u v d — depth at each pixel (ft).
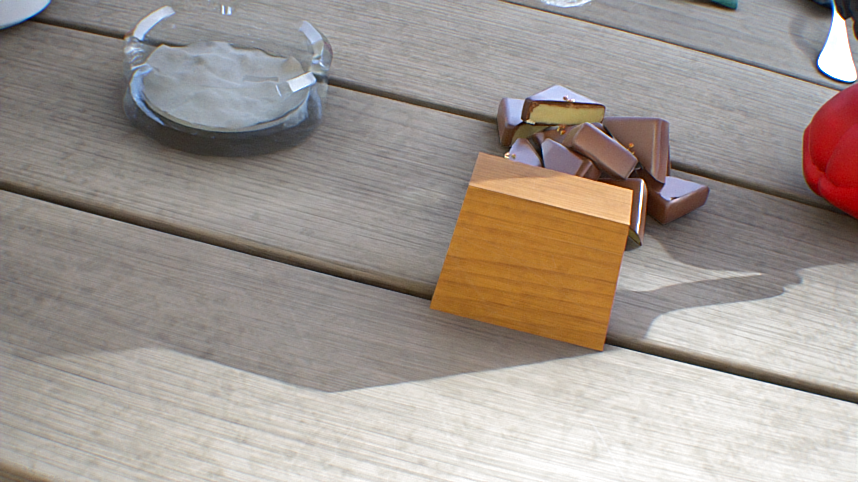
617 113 2.035
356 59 2.032
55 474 1.197
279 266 1.546
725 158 1.978
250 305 1.474
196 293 1.474
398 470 1.296
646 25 2.367
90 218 1.558
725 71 2.258
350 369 1.413
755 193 1.905
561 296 1.480
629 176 1.796
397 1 2.248
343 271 1.574
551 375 1.465
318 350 1.430
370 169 1.765
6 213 1.534
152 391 1.324
